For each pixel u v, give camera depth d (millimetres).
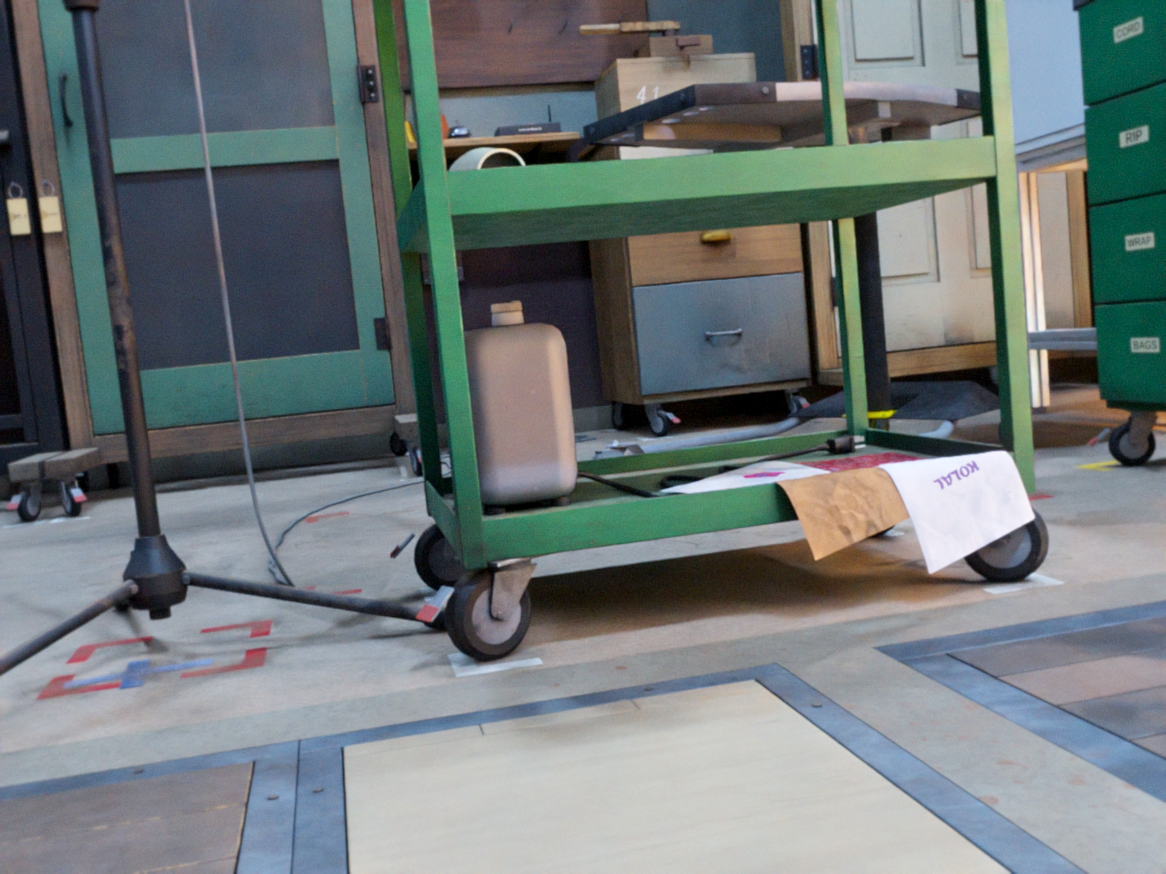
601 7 3880
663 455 1697
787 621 1290
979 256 3713
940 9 3620
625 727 998
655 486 1517
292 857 810
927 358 3689
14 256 3110
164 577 1367
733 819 794
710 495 1258
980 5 1296
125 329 1358
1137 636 1113
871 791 818
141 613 1665
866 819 774
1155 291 1974
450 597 1223
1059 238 3765
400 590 1654
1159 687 973
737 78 3611
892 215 3637
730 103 2094
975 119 3684
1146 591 1270
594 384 3979
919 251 3665
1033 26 2937
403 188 1573
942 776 833
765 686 1074
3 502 3463
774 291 3551
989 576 1367
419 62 1162
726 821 792
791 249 3554
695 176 1231
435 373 3862
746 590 1454
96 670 1364
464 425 1196
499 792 881
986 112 1309
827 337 3609
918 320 3674
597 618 1385
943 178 1291
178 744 1066
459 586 1222
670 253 3474
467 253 3858
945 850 720
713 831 778
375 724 1070
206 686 1251
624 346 3580
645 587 1525
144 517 1376
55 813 923
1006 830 739
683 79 3574
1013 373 1324
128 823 890
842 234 1711
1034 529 1340
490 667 1219
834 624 1259
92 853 839
